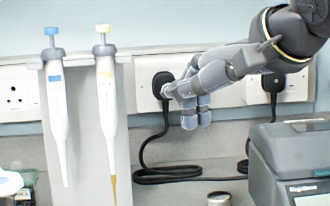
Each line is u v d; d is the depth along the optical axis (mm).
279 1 862
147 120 886
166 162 894
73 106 617
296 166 571
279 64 415
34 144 853
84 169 639
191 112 531
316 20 361
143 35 848
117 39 844
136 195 761
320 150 587
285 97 814
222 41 868
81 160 636
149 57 800
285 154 583
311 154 583
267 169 613
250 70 362
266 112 911
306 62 425
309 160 577
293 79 805
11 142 847
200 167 816
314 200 547
